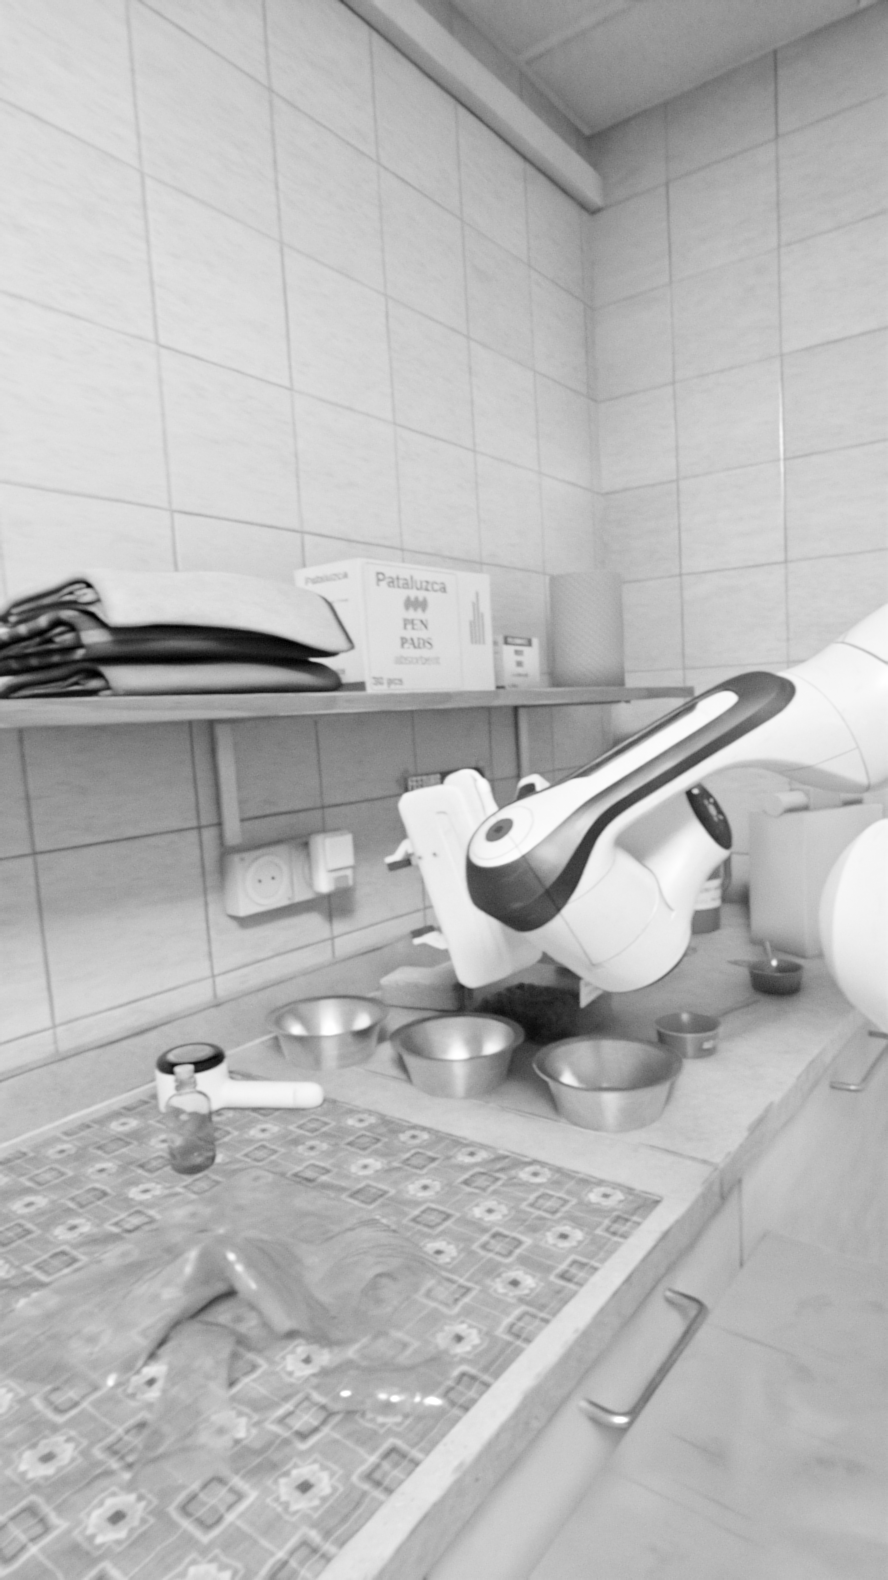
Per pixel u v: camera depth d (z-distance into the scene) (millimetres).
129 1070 963
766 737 571
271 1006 1121
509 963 759
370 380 1269
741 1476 459
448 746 1432
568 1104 838
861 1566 408
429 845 807
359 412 1253
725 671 1718
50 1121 892
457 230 1422
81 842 935
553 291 1657
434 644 1117
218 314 1058
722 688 597
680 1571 410
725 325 1636
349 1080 974
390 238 1296
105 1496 458
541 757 1655
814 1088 1054
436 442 1391
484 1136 832
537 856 563
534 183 1598
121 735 970
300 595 875
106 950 961
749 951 1395
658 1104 836
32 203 877
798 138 1526
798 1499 444
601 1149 797
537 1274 623
